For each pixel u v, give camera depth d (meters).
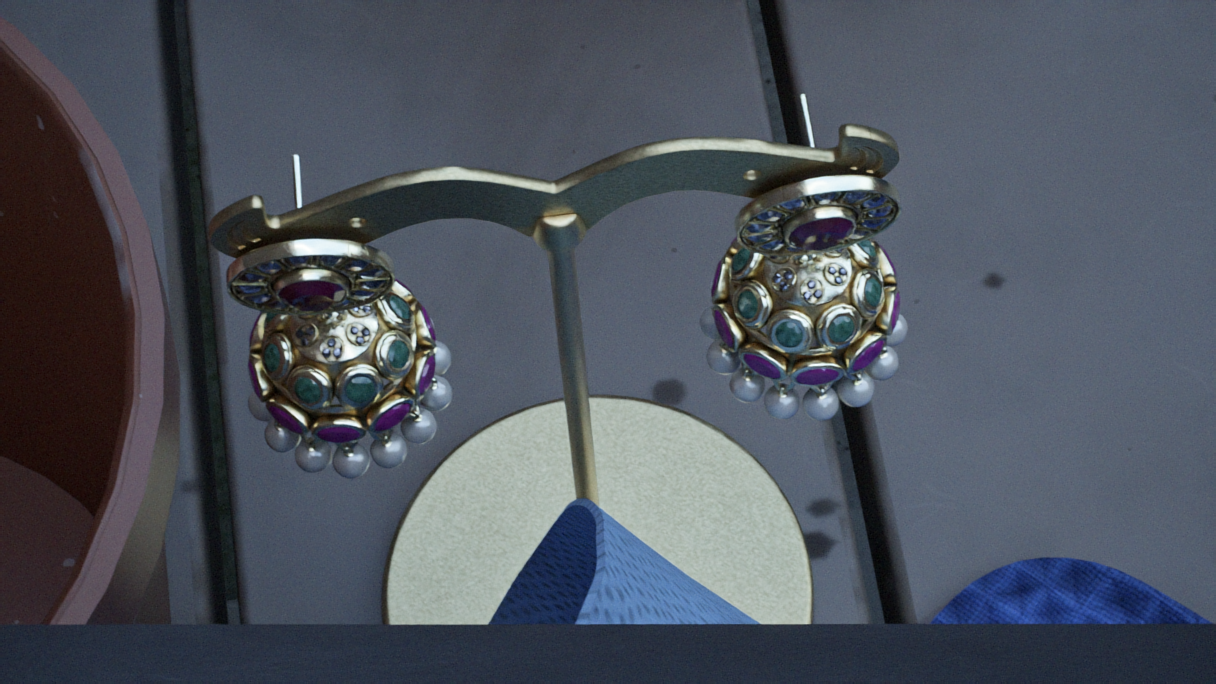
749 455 0.376
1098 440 0.379
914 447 0.380
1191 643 0.092
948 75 0.407
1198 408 0.381
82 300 0.317
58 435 0.364
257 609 0.373
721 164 0.262
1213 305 0.388
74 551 0.374
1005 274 0.391
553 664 0.089
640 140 0.403
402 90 0.409
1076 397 0.382
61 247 0.313
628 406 0.380
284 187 0.402
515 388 0.386
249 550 0.377
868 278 0.286
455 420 0.384
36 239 0.319
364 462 0.293
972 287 0.391
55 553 0.374
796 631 0.094
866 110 0.404
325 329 0.283
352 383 0.283
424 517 0.373
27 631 0.094
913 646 0.091
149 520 0.272
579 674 0.088
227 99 0.409
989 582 0.368
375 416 0.286
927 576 0.371
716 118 0.405
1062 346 0.386
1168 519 0.374
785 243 0.277
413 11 0.415
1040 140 0.401
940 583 0.371
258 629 0.094
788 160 0.263
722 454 0.376
